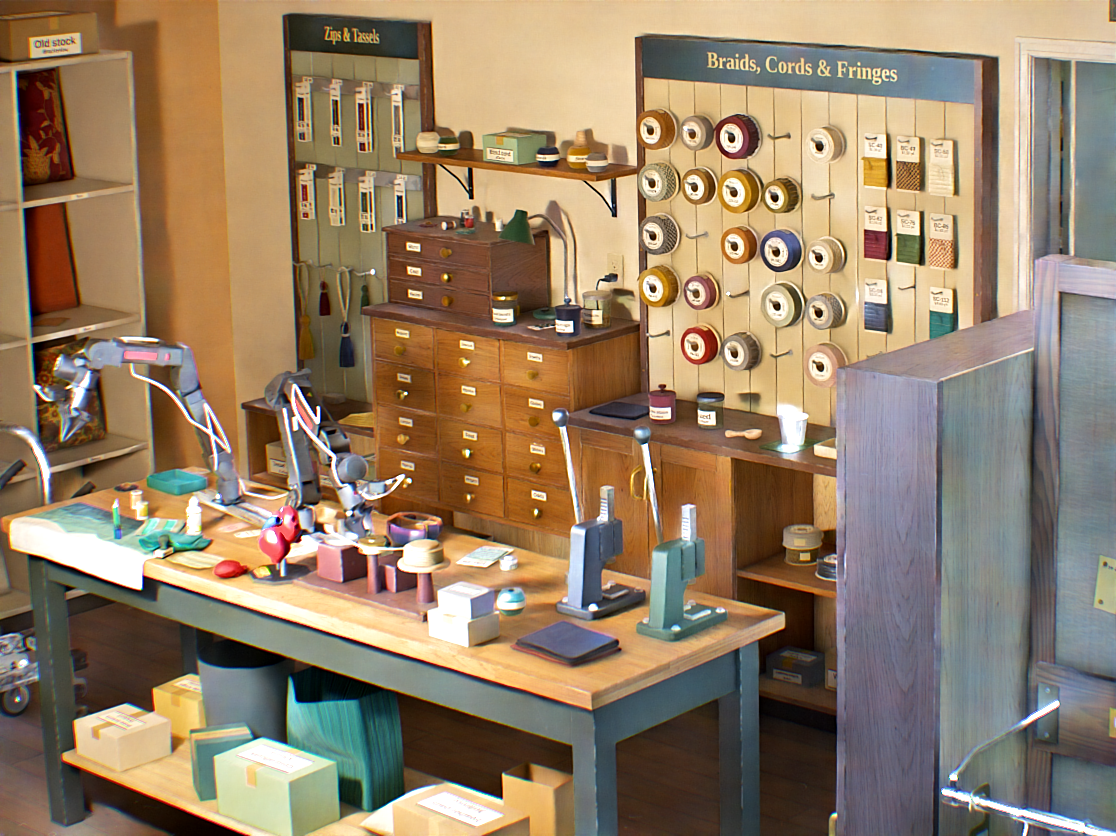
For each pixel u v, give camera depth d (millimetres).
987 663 3975
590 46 8166
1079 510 3969
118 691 7838
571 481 5809
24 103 8514
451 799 5912
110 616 8582
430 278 8365
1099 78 7317
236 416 9615
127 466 8839
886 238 7409
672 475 7637
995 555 3958
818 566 7467
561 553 8563
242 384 9564
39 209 8663
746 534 7567
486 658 5509
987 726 3997
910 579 3856
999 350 3979
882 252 7419
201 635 7086
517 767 6125
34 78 8595
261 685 6565
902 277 7428
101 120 8639
